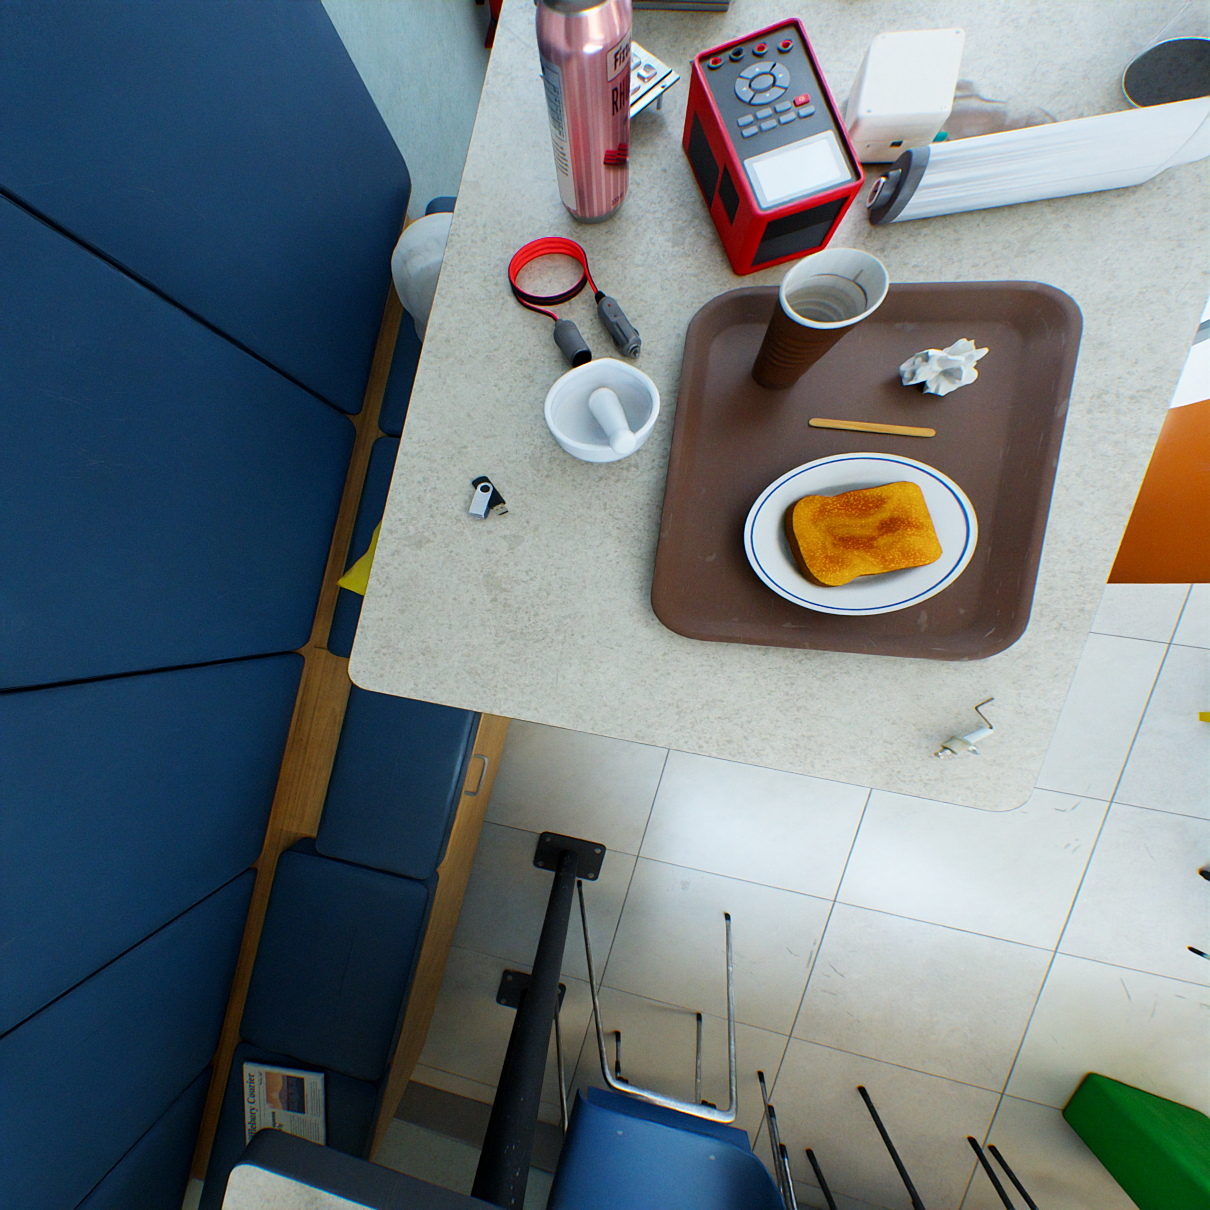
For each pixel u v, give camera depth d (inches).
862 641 10.82
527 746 42.94
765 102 9.59
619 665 12.25
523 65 12.02
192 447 16.25
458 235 12.44
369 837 25.95
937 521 10.32
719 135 9.80
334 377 21.60
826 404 11.14
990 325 10.57
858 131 10.06
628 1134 24.66
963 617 10.88
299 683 25.29
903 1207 39.63
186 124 13.60
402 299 21.21
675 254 11.65
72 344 12.47
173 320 14.67
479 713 26.18
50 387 12.29
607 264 11.90
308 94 16.84
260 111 15.45
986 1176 38.57
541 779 42.86
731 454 11.50
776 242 10.55
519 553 12.53
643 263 11.77
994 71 10.49
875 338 10.93
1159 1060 36.40
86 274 12.38
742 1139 24.34
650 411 10.63
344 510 27.57
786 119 9.54
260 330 17.51
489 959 44.31
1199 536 16.47
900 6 10.72
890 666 11.28
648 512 11.99
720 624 11.56
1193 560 16.33
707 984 41.36
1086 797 36.49
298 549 22.34
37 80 10.66
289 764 28.76
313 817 28.65
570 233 12.01
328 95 17.58
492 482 12.56
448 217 18.67
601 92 8.70
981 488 10.73
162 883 19.97
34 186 11.09
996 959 37.84
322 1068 27.41
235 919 25.22
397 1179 14.71
